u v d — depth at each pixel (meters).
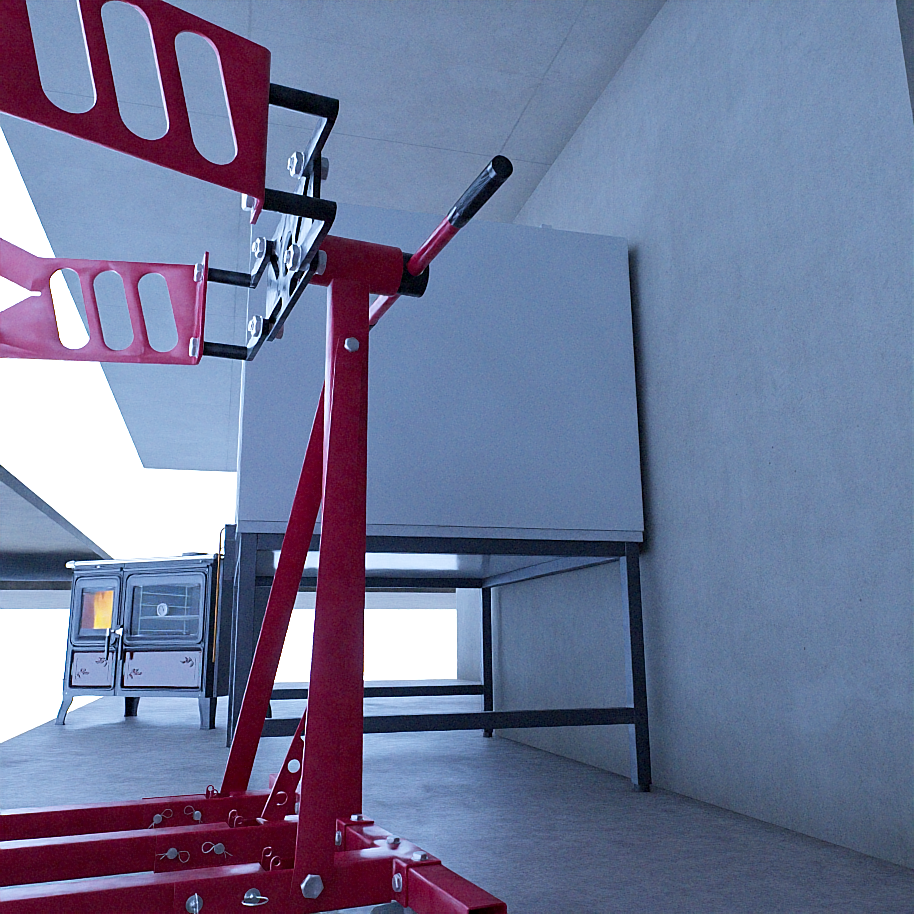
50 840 1.209
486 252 2.515
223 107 3.063
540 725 2.267
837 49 1.814
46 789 2.436
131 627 4.422
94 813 1.449
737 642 2.056
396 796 2.274
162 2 1.092
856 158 1.741
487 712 2.239
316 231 1.260
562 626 3.108
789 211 1.945
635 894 1.376
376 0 2.560
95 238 4.039
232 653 3.466
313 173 1.380
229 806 1.531
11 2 0.971
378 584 3.681
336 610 1.239
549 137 3.263
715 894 1.372
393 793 2.320
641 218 2.659
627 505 2.456
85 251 4.171
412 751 3.214
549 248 2.574
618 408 2.517
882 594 1.614
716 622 2.147
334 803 1.091
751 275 2.076
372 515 2.256
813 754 1.777
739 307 2.119
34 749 3.385
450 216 1.395
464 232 2.511
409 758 3.020
